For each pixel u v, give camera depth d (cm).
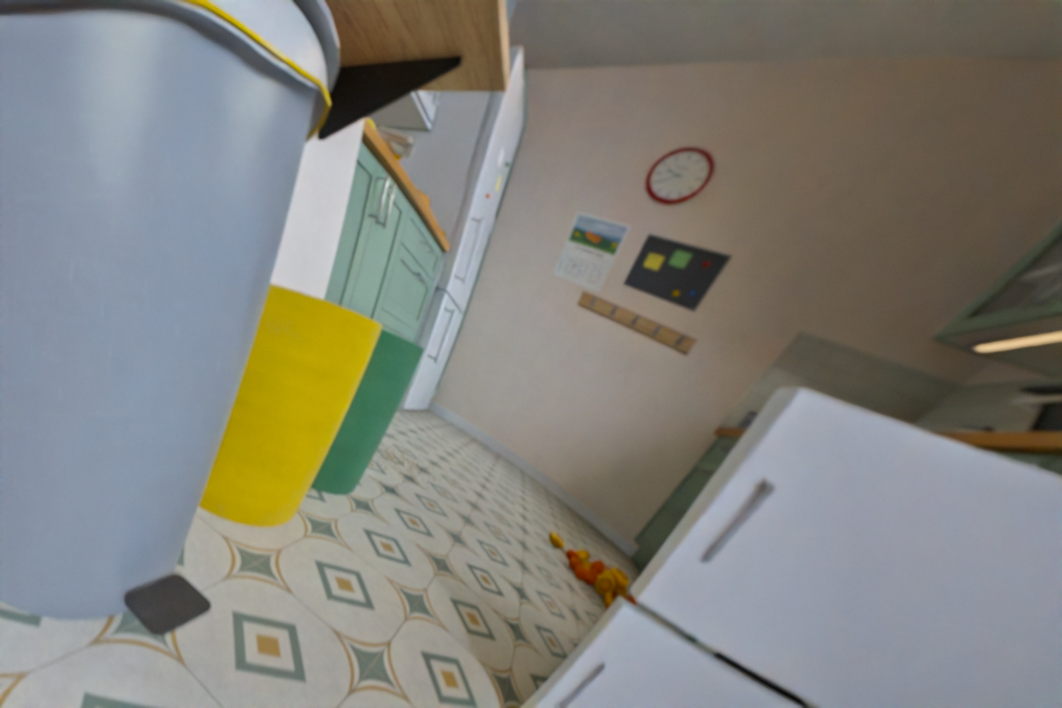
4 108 11.8
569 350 109.7
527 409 148.1
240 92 10.6
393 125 78.7
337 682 36.7
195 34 8.1
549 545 78.8
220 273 19.2
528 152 73.0
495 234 115.3
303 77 9.7
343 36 22.1
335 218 58.2
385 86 26.5
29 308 20.0
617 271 68.3
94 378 22.8
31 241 17.2
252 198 16.0
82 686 34.5
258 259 19.9
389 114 72.8
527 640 44.0
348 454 62.5
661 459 80.5
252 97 10.9
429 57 18.9
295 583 48.0
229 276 19.6
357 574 51.1
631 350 78.3
